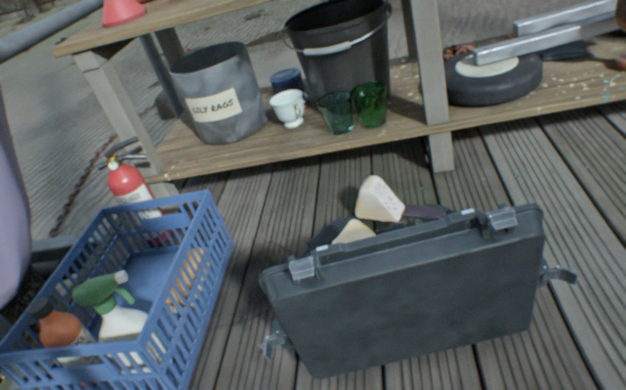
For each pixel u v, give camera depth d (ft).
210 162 3.939
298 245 3.426
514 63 3.500
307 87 4.780
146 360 2.361
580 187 3.158
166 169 4.051
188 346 2.873
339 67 3.675
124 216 4.472
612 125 3.659
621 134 3.539
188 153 4.207
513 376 2.208
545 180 3.303
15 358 2.461
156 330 2.455
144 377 2.454
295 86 4.623
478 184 3.462
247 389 2.536
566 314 2.403
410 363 2.410
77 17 3.967
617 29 3.820
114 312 2.519
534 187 3.273
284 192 4.074
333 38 3.520
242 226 3.814
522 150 3.667
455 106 3.618
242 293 3.165
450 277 1.796
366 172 3.991
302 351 2.043
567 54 3.764
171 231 3.972
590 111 3.864
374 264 1.749
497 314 2.030
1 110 0.198
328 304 1.822
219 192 4.372
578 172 3.281
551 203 3.098
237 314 3.017
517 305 2.000
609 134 3.544
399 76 4.385
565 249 2.750
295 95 4.117
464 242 1.722
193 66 4.355
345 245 1.766
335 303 1.823
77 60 3.434
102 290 2.422
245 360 2.700
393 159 4.053
